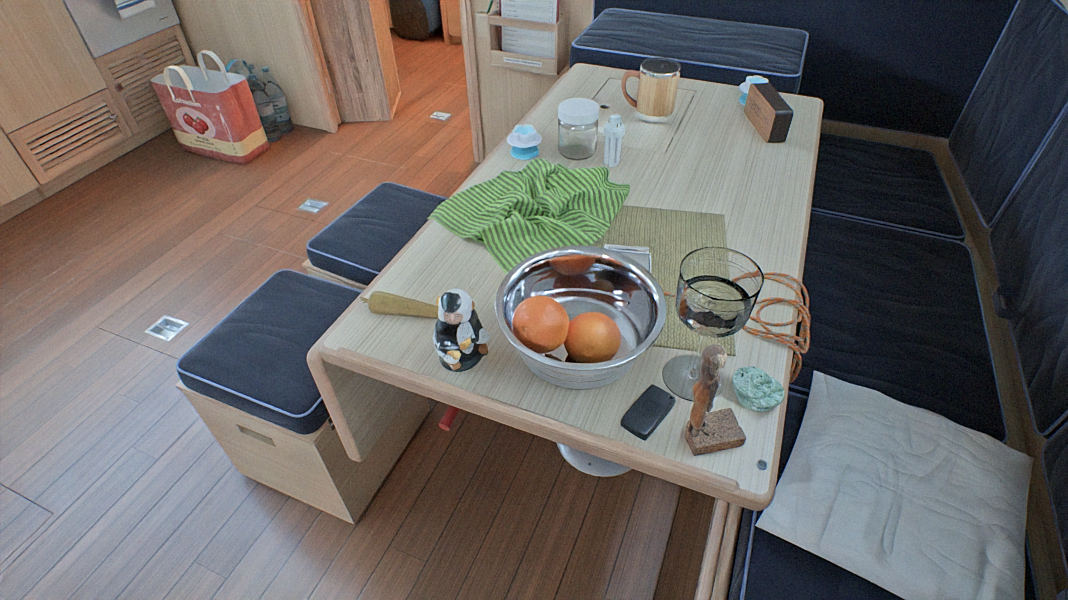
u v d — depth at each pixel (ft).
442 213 3.420
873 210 5.055
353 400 3.135
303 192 8.067
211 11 8.724
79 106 8.020
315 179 8.309
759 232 3.244
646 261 2.978
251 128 8.556
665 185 3.609
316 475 4.122
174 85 8.666
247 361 3.934
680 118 4.257
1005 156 4.532
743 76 4.818
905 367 3.759
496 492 4.748
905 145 6.162
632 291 2.639
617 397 2.438
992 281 4.794
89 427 5.276
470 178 3.715
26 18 7.179
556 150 3.947
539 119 4.284
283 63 8.835
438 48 11.913
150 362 5.838
